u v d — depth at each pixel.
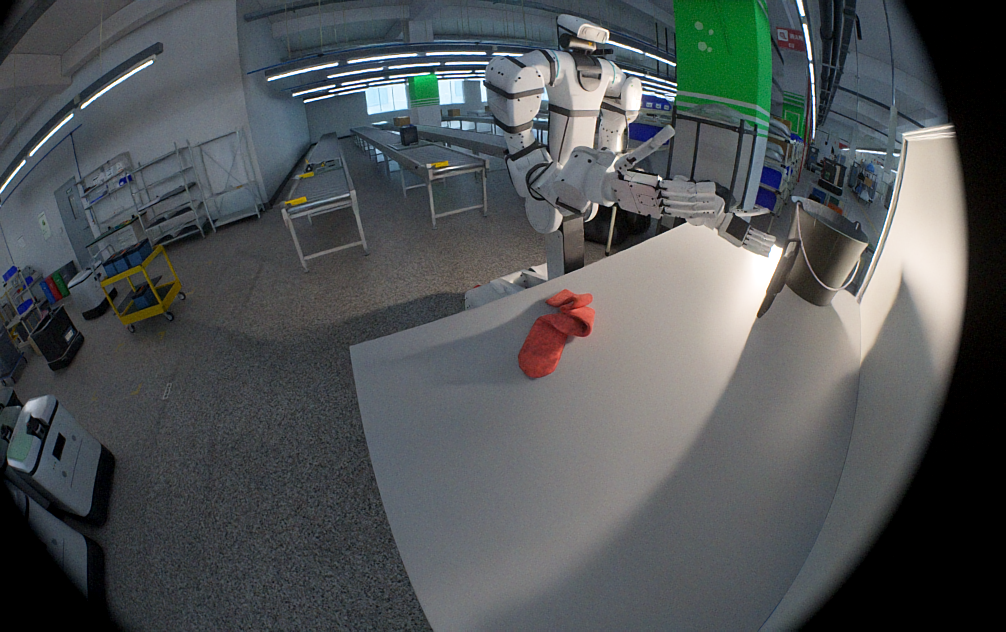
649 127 2.040
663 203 0.378
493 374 0.457
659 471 0.255
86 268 1.603
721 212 0.583
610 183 0.426
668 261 0.685
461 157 2.972
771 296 0.428
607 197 0.449
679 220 1.575
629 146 1.894
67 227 2.056
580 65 0.642
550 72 0.628
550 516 0.243
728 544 0.116
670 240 0.783
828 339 0.283
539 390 0.418
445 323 0.578
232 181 3.821
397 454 0.339
